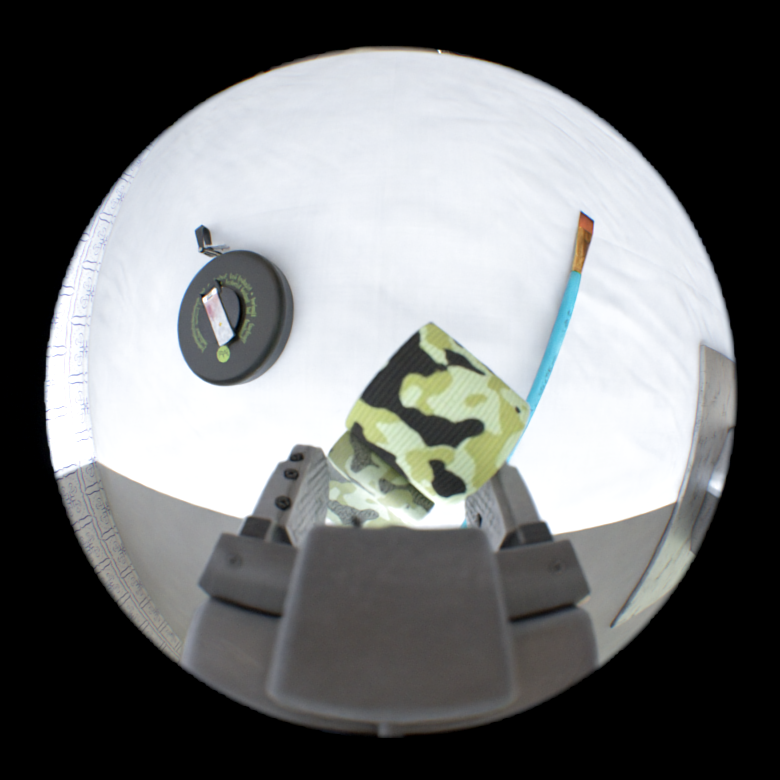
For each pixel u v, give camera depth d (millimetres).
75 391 199
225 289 174
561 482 207
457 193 187
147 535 241
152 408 219
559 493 208
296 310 203
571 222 183
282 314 181
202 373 186
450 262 194
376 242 195
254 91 172
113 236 202
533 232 187
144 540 244
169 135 180
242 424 215
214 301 174
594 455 203
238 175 191
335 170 189
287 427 213
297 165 189
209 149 187
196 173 191
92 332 217
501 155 179
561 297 192
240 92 171
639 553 212
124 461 231
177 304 207
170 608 263
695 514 191
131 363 216
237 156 188
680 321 183
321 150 187
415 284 197
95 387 224
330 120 181
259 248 199
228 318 177
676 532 195
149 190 194
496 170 182
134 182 191
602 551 213
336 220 194
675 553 199
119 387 221
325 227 195
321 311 202
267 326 180
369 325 202
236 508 224
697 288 173
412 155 184
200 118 178
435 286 197
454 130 178
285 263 200
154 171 190
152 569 251
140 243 202
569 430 202
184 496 227
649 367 192
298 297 202
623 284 186
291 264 200
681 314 181
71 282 150
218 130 183
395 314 200
